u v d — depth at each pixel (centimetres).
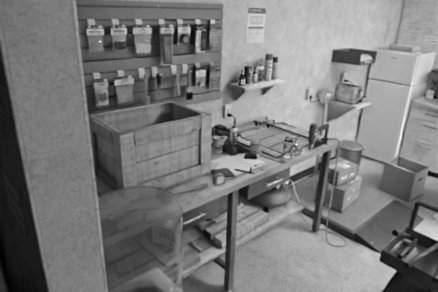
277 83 306.9
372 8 418.5
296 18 329.7
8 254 112.3
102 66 215.6
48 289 65.4
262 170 233.0
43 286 68.2
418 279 157.6
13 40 49.9
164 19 236.0
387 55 432.7
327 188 342.4
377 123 461.8
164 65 244.9
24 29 50.4
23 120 53.9
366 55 385.6
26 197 59.8
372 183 418.4
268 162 245.4
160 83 239.6
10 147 64.7
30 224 63.0
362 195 374.4
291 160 250.0
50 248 63.3
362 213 341.4
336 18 373.9
